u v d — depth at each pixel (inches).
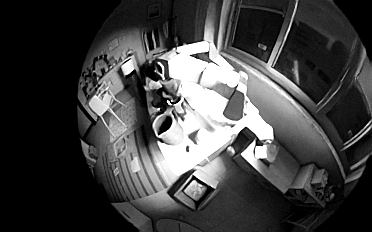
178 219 12.96
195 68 7.28
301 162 25.56
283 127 28.61
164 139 11.49
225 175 35.84
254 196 28.91
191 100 23.81
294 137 25.87
